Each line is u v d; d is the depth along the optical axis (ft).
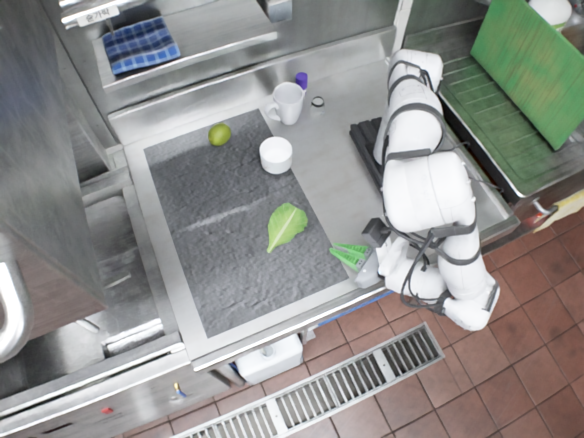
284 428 5.252
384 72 4.294
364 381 5.860
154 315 4.392
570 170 3.731
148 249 3.481
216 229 3.452
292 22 3.563
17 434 2.891
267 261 3.324
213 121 3.985
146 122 3.734
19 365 4.036
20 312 1.095
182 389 3.825
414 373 5.562
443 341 5.760
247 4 3.046
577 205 4.112
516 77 3.950
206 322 3.099
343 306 3.120
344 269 3.293
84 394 2.935
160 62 2.740
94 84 3.225
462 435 5.181
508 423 5.239
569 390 5.393
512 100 4.150
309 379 5.536
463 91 4.190
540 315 5.908
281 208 3.529
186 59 2.776
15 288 1.099
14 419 2.826
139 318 4.375
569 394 5.367
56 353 4.183
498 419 5.259
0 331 1.090
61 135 1.900
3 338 1.077
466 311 2.319
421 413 5.325
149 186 3.651
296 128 3.942
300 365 5.624
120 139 3.764
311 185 3.652
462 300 2.366
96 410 3.189
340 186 3.648
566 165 3.761
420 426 5.244
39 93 1.750
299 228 3.441
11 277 1.099
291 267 3.301
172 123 3.890
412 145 2.000
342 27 3.848
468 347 5.714
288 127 3.947
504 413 5.291
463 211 1.647
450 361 5.630
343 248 3.043
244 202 3.569
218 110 4.010
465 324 2.347
